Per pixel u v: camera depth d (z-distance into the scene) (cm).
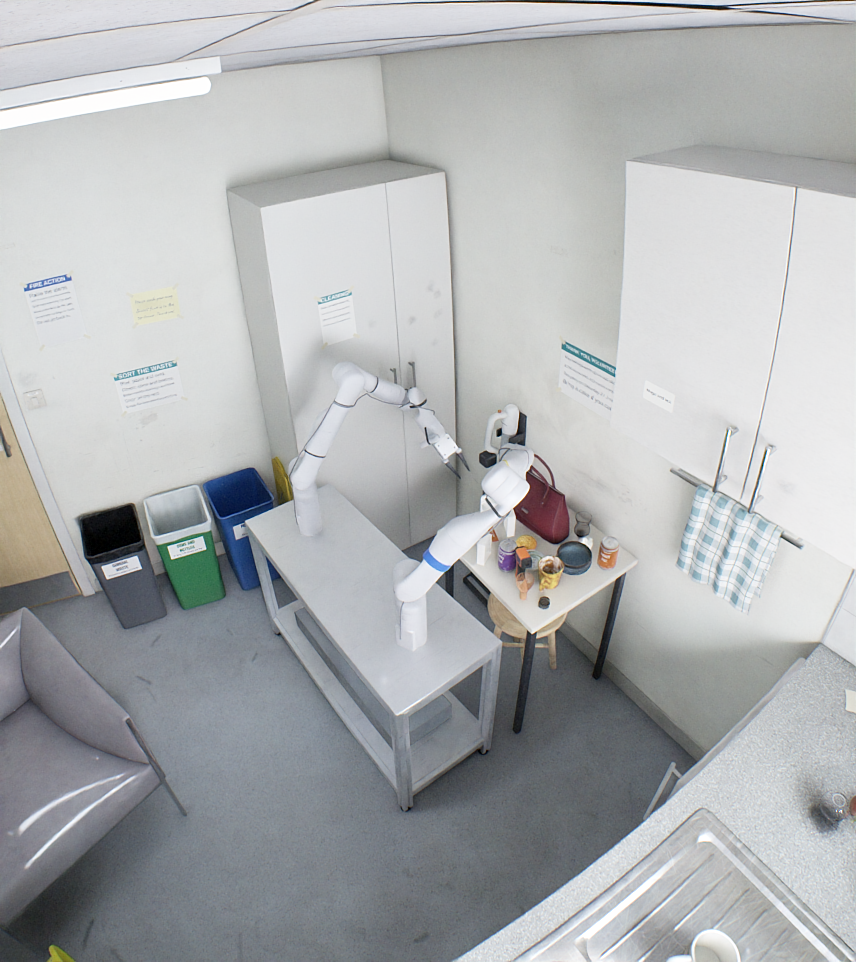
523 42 183.4
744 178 95.4
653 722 170.0
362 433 252.1
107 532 260.7
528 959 65.3
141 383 258.2
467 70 214.4
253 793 167.1
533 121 188.4
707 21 98.1
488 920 117.8
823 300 84.1
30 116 89.7
